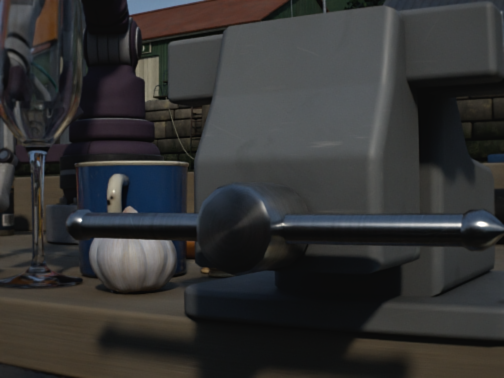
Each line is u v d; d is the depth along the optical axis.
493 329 0.270
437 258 0.301
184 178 0.533
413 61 0.268
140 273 0.417
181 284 0.477
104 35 0.919
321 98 0.266
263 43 0.288
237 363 0.332
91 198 0.510
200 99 0.317
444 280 0.302
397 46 0.263
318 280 0.327
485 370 0.276
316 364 0.312
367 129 0.250
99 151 0.889
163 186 0.513
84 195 0.515
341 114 0.258
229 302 0.329
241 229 0.234
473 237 0.203
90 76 0.922
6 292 0.434
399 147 0.261
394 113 0.257
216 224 0.238
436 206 0.301
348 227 0.223
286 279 0.335
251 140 0.272
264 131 0.271
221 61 0.296
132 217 0.266
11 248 0.807
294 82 0.275
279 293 0.322
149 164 0.506
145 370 0.359
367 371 0.301
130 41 0.925
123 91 0.915
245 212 0.233
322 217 0.229
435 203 0.301
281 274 0.336
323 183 0.253
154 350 0.356
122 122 0.902
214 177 0.276
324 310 0.305
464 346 0.280
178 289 0.452
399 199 0.260
